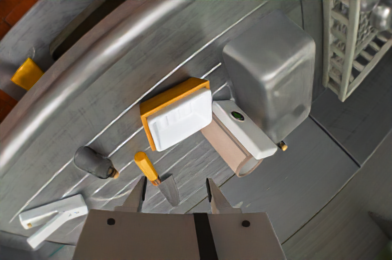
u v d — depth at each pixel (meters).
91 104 0.372
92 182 0.499
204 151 0.668
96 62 0.320
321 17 0.562
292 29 0.433
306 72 0.472
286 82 0.451
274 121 0.536
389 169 0.722
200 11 0.369
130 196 0.225
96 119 0.402
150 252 0.151
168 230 0.171
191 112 0.487
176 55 0.409
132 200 0.219
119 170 0.523
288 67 0.420
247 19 0.438
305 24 0.545
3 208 0.390
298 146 0.850
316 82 0.795
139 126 0.471
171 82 0.443
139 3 0.338
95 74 0.329
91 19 0.758
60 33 0.753
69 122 0.368
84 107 0.367
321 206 0.740
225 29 0.427
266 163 0.865
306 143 0.844
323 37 0.625
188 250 0.155
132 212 0.185
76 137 0.400
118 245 0.153
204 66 0.461
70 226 0.558
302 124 0.876
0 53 0.673
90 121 0.397
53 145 0.381
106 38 0.320
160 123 0.459
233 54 0.449
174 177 0.673
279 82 0.436
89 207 0.550
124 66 0.362
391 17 0.662
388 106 0.776
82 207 0.478
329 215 0.747
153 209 0.736
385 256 0.606
